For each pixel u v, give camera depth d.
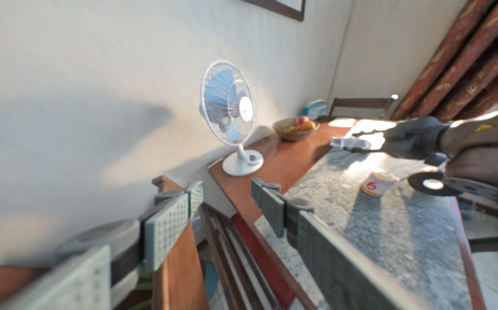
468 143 0.162
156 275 0.130
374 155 0.464
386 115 0.969
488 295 0.545
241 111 0.320
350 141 0.523
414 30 0.699
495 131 0.147
